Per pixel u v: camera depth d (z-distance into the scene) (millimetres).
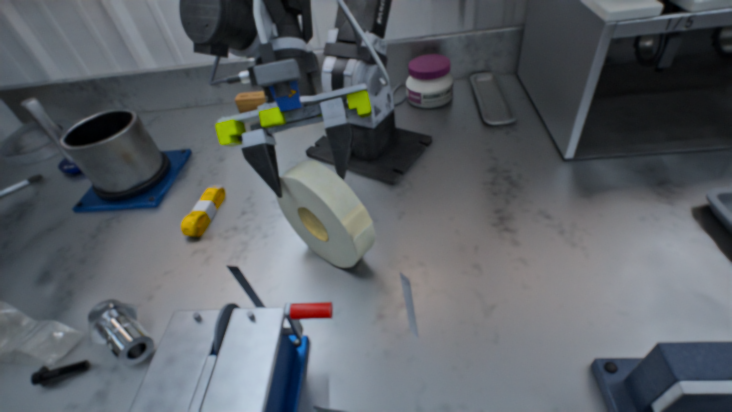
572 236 449
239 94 764
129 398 379
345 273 455
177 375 310
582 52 467
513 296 403
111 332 392
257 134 388
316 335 401
